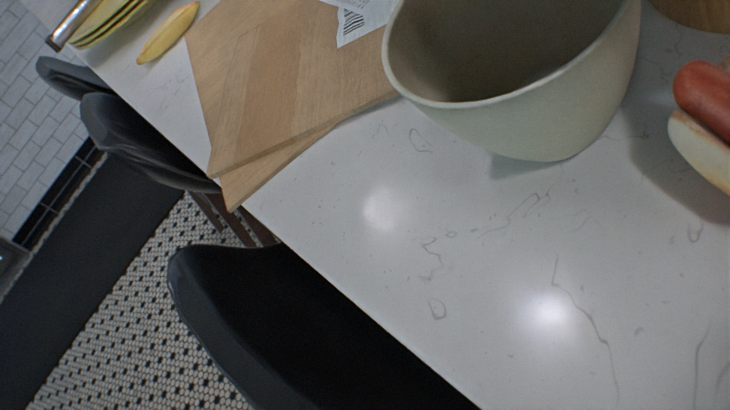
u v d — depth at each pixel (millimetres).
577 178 227
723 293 173
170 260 531
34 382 2149
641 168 213
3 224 2700
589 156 229
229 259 577
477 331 217
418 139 290
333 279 272
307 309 551
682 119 179
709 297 175
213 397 1565
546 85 169
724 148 167
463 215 249
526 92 171
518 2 247
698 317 174
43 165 2733
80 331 2140
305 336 493
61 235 2697
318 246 289
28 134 2634
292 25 412
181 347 1753
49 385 2082
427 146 284
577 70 168
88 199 2721
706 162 172
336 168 313
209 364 1644
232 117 392
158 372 1753
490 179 251
